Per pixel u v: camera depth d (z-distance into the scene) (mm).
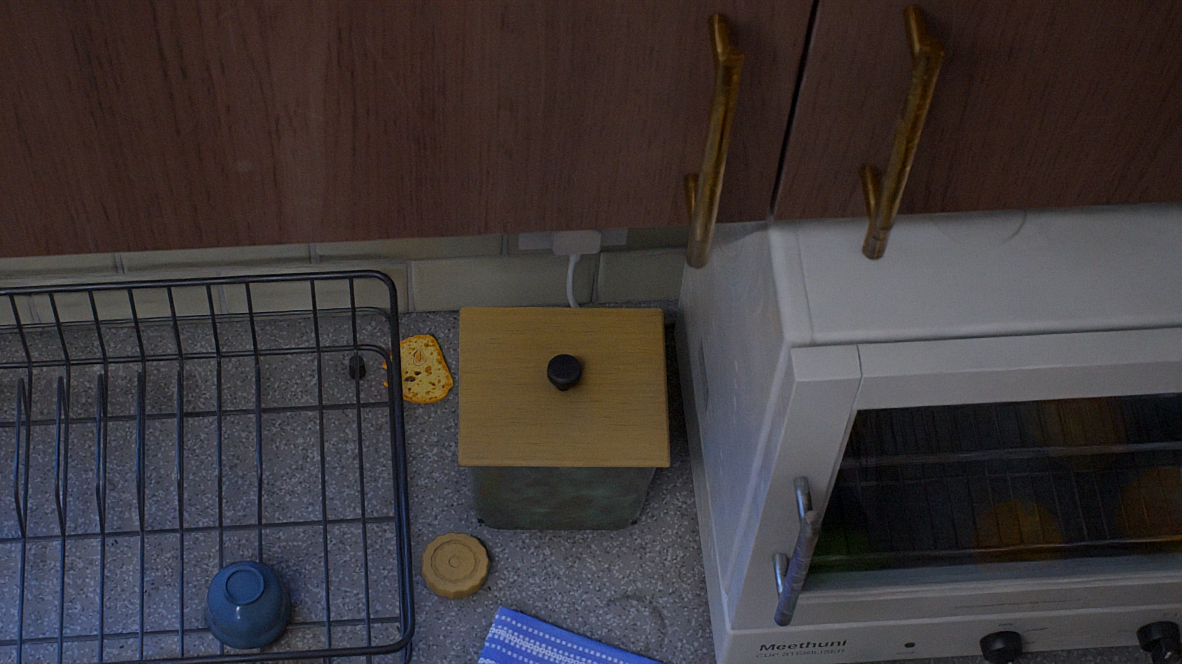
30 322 1814
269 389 1810
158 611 1708
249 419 1795
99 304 1798
